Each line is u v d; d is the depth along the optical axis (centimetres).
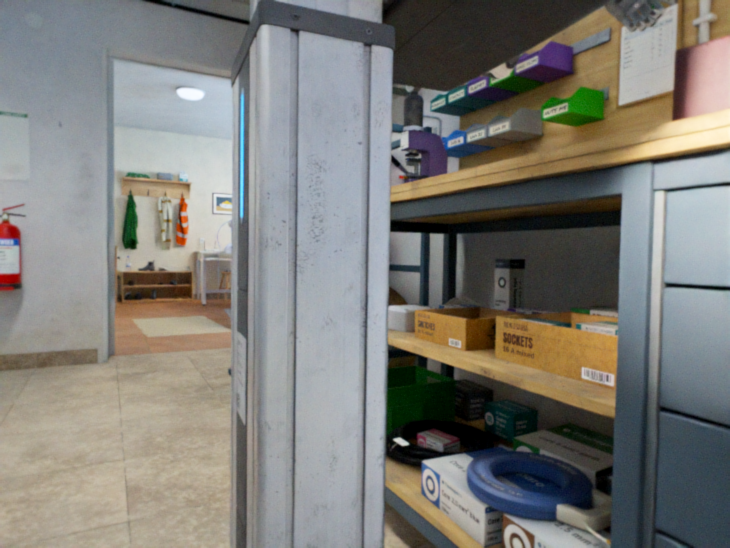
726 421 56.8
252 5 48.2
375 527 41.5
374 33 39.6
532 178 80.4
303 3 38.8
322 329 39.0
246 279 42.0
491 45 51.3
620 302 67.2
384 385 41.4
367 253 40.5
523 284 157.5
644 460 65.2
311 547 39.4
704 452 58.9
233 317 50.2
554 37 156.7
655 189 63.4
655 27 126.7
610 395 74.0
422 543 126.2
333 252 39.1
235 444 48.3
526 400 170.1
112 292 345.2
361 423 41.1
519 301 157.0
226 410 230.6
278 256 37.4
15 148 298.8
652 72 127.3
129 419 216.2
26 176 301.9
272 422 37.7
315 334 38.8
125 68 488.7
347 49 38.9
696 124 56.6
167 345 389.4
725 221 56.8
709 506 58.4
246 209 42.0
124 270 725.3
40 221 306.6
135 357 343.3
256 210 38.1
